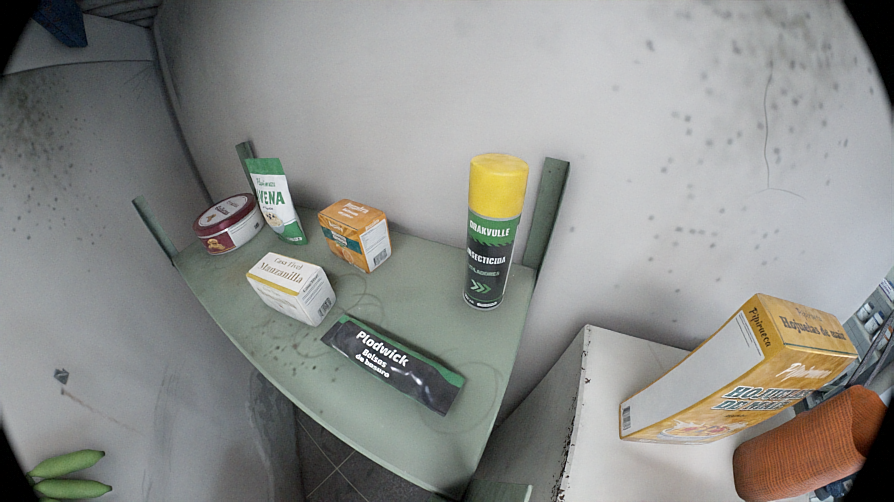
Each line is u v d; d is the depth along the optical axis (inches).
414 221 20.20
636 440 9.06
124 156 19.29
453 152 15.01
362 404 9.88
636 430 8.55
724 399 4.81
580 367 13.95
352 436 8.68
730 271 10.07
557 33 8.45
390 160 17.45
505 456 23.99
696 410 5.74
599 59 8.36
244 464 28.91
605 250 14.19
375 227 15.48
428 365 9.59
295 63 15.00
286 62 15.20
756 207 7.48
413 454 8.22
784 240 6.94
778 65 3.45
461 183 16.17
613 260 14.29
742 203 7.94
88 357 10.18
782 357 2.97
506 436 29.60
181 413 21.48
